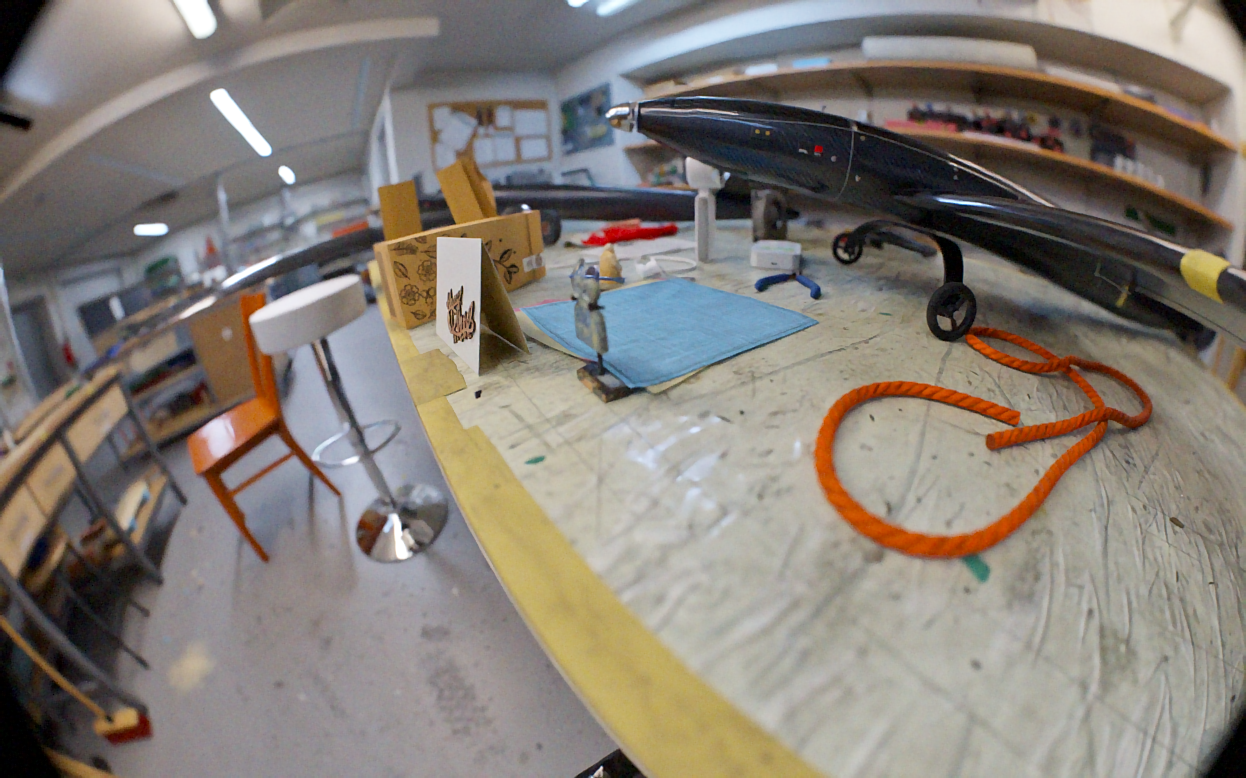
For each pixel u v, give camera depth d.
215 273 2.750
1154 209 0.594
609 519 0.158
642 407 0.237
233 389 1.840
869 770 0.056
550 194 1.074
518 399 0.254
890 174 0.324
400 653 0.749
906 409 0.210
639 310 0.393
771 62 2.099
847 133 0.319
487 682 0.713
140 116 0.600
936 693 0.070
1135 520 0.080
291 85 1.646
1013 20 0.662
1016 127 0.974
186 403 1.745
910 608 0.100
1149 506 0.080
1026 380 0.223
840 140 0.323
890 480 0.159
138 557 0.564
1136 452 0.116
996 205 0.182
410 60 1.902
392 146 2.581
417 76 2.420
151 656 0.374
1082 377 0.195
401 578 0.975
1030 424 0.174
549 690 0.706
